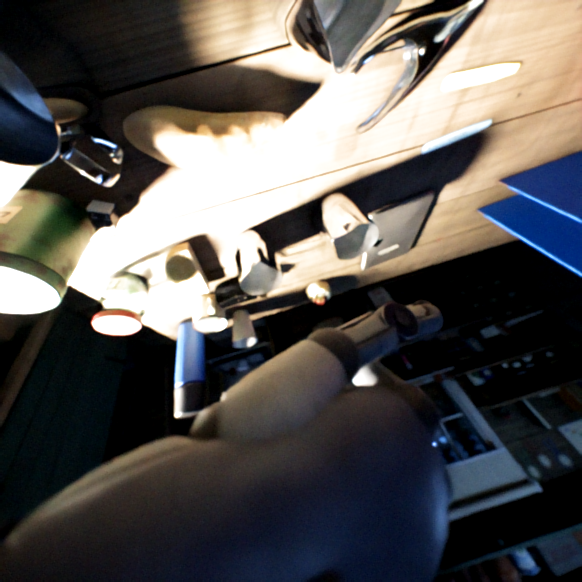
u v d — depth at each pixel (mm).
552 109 341
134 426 2110
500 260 2235
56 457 1142
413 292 2293
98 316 326
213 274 462
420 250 609
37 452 1072
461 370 1995
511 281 2232
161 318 553
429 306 88
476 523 1440
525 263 2030
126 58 189
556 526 1290
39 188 251
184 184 290
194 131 209
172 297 492
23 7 148
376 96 263
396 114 286
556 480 1503
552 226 435
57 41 157
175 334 646
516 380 1888
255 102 237
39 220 228
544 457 1573
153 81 216
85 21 168
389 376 68
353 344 67
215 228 363
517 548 1241
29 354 1095
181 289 476
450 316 1782
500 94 300
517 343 2046
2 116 175
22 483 988
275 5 168
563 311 1853
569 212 362
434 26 206
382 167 349
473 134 342
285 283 568
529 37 253
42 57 138
